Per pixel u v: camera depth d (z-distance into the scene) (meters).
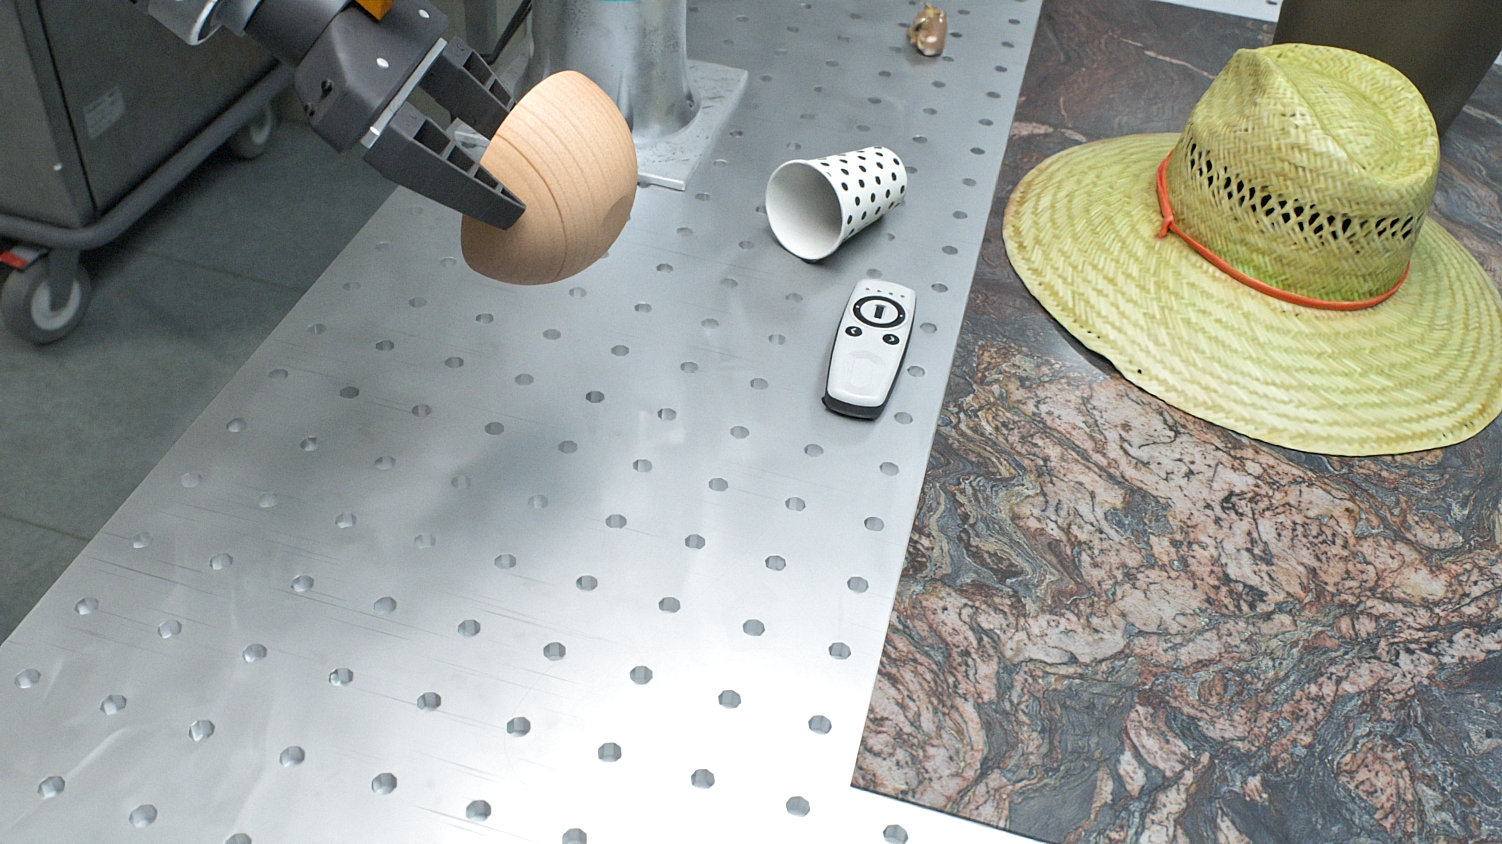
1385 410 0.927
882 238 1.076
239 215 2.473
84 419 2.064
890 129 1.188
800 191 1.060
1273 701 0.757
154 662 0.727
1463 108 1.282
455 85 0.722
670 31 1.093
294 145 2.654
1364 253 0.935
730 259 1.031
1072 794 0.704
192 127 2.252
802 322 0.980
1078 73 1.280
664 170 1.099
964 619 0.784
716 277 1.013
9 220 2.051
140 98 2.103
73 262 2.141
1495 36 1.132
